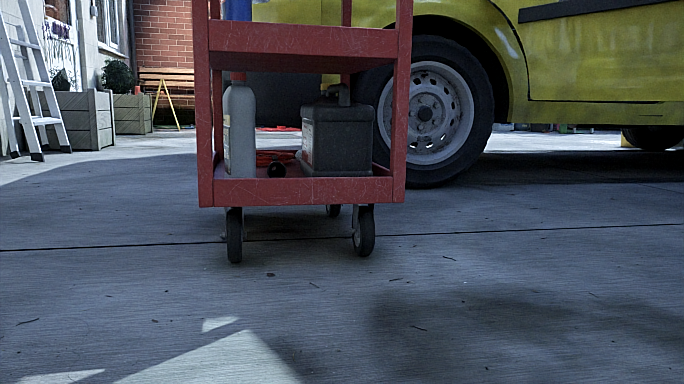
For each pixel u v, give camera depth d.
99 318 0.806
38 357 0.681
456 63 2.006
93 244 1.213
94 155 3.093
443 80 2.078
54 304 0.857
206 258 1.123
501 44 2.019
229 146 1.016
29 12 2.943
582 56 1.633
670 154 4.007
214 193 0.973
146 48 6.528
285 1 1.821
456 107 2.112
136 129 4.907
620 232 1.439
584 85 1.633
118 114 4.845
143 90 6.509
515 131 7.228
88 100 3.263
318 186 1.016
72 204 1.661
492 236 1.365
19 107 2.646
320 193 1.019
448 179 2.103
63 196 1.792
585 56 1.624
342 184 1.026
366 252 1.124
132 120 4.884
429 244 1.274
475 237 1.351
